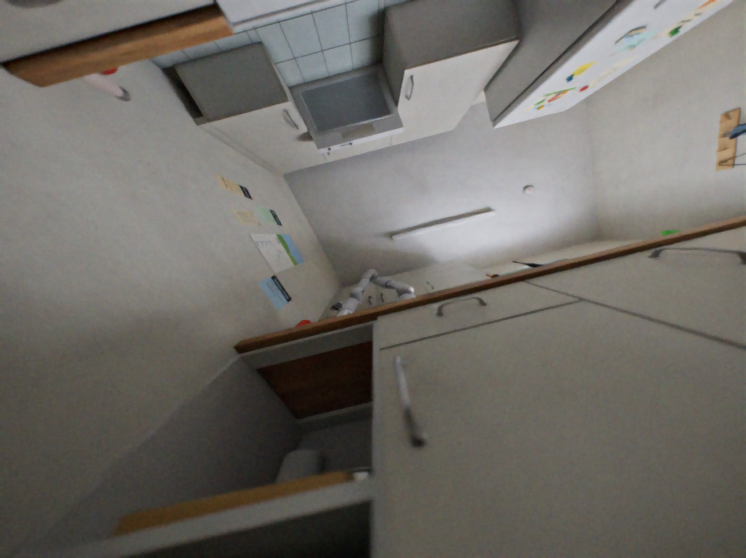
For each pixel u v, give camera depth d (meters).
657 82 1.316
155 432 0.342
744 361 0.207
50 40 0.350
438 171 1.791
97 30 0.353
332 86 1.032
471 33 0.816
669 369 0.218
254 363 0.566
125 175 0.490
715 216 1.325
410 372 0.312
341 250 1.950
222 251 0.686
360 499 0.191
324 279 1.591
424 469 0.185
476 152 1.763
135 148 0.545
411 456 0.198
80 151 0.425
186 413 0.393
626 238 1.844
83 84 0.489
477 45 0.829
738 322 0.254
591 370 0.240
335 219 1.861
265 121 0.931
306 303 1.117
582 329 0.311
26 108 0.374
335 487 0.205
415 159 1.751
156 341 0.409
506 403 0.226
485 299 0.497
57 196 0.363
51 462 0.255
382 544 0.154
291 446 0.594
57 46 0.360
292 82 1.004
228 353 0.547
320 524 0.196
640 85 1.388
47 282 0.312
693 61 1.166
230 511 0.208
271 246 1.011
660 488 0.140
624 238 1.859
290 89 1.030
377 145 1.475
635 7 0.564
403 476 0.183
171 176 0.619
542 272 0.555
